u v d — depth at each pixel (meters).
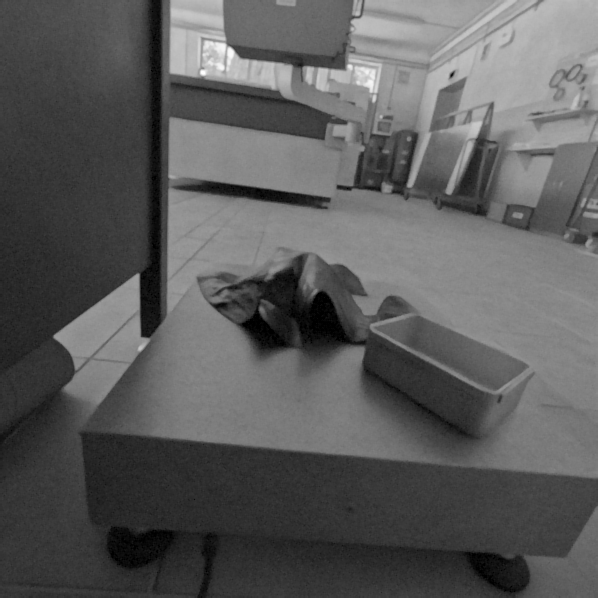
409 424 0.283
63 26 0.263
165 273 0.546
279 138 2.802
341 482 0.251
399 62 8.227
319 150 2.839
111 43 0.333
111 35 0.331
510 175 4.817
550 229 3.517
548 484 0.257
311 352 0.372
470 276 1.425
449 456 0.255
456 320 0.923
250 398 0.287
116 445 0.235
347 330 0.400
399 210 4.175
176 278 0.934
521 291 1.306
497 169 5.128
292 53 1.796
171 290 0.850
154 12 0.415
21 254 0.248
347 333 0.398
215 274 0.535
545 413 0.324
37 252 0.264
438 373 0.288
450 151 5.442
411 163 8.663
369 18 6.648
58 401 0.448
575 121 3.806
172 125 2.753
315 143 2.821
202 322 0.404
